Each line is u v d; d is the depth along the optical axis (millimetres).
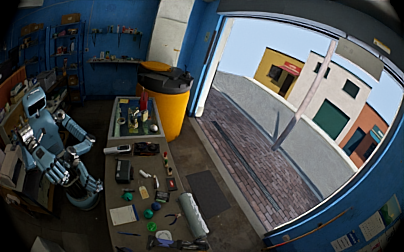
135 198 674
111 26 1668
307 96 2358
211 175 2086
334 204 649
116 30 1955
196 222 542
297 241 859
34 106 303
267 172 2505
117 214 535
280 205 1862
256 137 3523
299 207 1862
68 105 1860
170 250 485
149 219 601
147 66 1763
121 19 1854
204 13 2497
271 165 2727
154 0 1890
